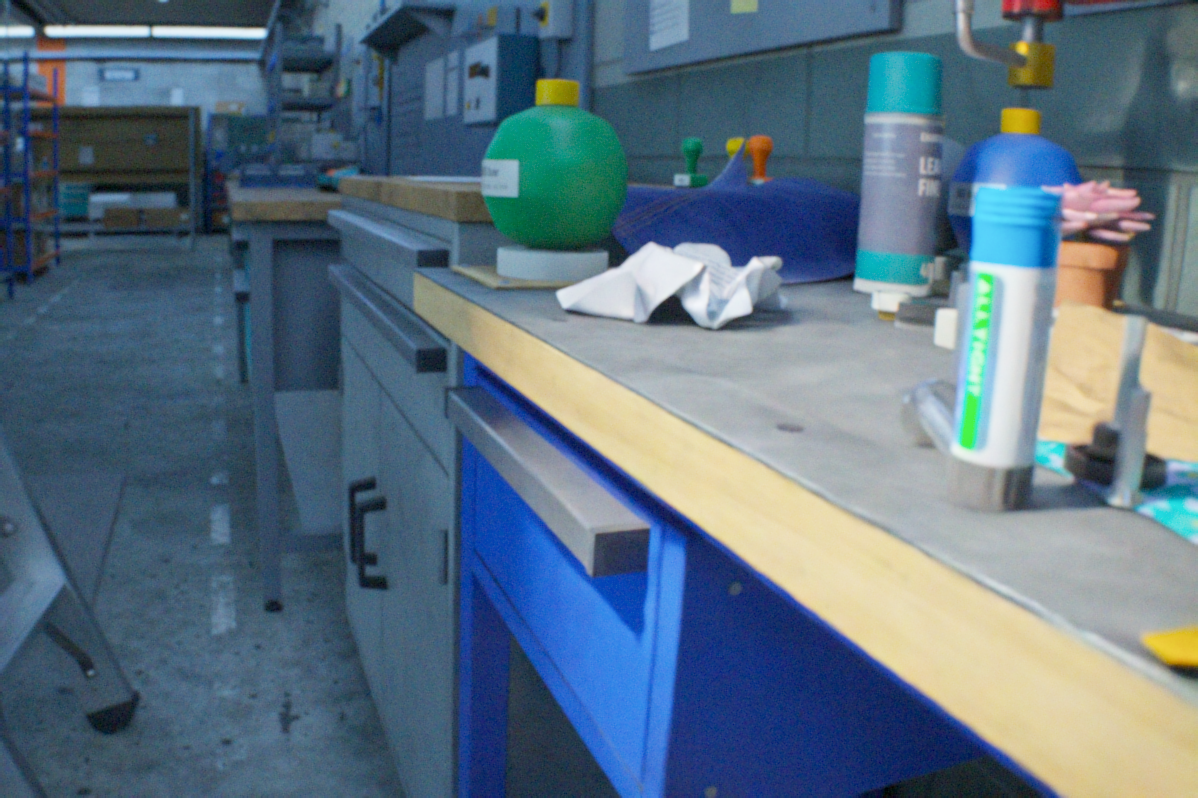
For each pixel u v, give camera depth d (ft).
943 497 0.898
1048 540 0.780
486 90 7.694
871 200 2.469
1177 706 0.530
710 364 1.530
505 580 2.410
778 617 1.543
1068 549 0.759
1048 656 0.637
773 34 4.302
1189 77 2.346
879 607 0.833
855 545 0.869
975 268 0.853
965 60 3.216
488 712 2.916
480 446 2.226
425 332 3.479
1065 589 0.679
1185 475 0.944
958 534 0.800
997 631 0.688
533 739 3.405
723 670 1.529
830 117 4.035
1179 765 0.525
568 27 6.762
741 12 4.562
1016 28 2.964
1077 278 1.999
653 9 5.495
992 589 0.696
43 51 39.144
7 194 20.552
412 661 3.971
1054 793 0.768
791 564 0.974
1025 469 0.847
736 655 1.532
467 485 2.825
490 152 2.530
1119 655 0.576
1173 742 0.530
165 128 33.541
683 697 1.515
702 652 1.509
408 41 12.626
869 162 2.468
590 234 2.511
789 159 4.361
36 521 4.777
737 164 3.631
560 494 1.738
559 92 2.512
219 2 33.797
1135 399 0.841
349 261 5.462
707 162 5.120
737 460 1.081
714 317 1.845
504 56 7.391
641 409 1.331
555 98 2.514
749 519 1.057
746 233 3.151
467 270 2.686
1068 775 0.611
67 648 4.825
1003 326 0.827
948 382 1.055
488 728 2.927
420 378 3.602
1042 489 0.919
